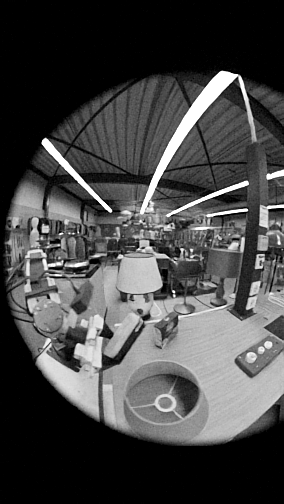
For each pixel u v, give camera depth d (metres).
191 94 1.068
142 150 2.785
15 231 1.478
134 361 0.361
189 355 0.433
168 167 4.132
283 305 0.836
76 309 0.158
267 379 0.281
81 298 0.167
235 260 0.866
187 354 0.438
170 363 0.269
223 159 3.345
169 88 0.942
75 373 0.216
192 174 4.772
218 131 2.124
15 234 1.494
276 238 0.716
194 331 0.591
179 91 1.030
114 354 0.230
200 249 3.135
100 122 1.372
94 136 1.762
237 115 1.490
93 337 0.208
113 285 2.847
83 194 6.184
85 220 8.253
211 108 1.395
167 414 0.180
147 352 0.421
